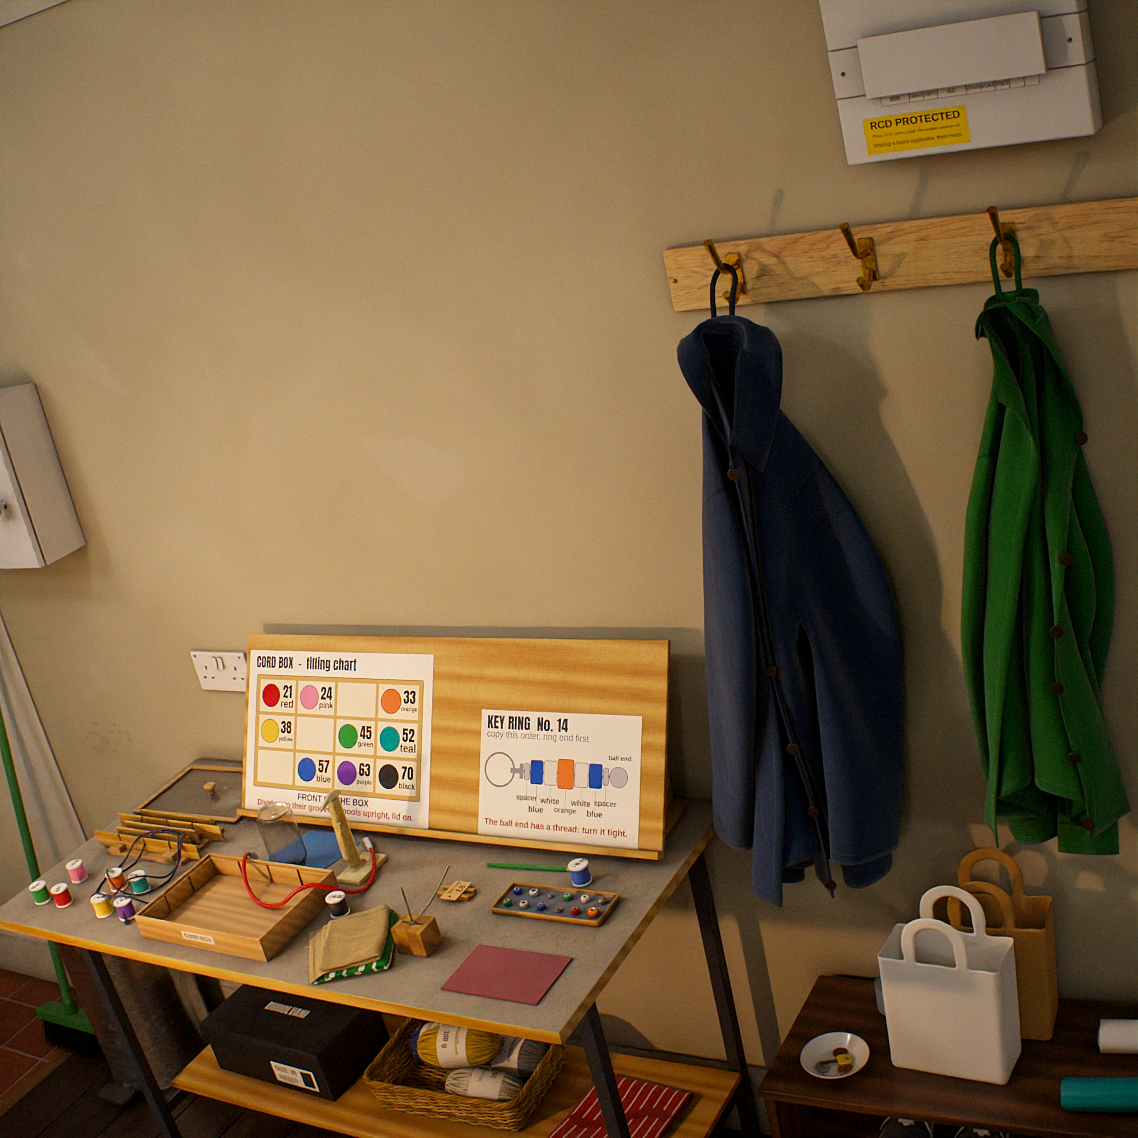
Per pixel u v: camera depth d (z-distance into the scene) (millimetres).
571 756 2252
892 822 2038
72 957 2913
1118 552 1846
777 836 2043
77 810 3208
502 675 2331
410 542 2405
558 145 1985
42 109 2403
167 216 2367
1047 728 1807
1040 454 1766
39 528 2697
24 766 3231
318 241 2243
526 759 2293
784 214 1875
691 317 2001
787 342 1949
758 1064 2530
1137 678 1903
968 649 1847
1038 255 1726
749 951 2427
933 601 2003
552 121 1974
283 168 2217
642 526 2179
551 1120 2431
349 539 2467
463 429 2261
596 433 2150
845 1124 2233
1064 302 1749
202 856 2486
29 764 3217
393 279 2207
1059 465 1751
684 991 2538
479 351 2187
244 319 2379
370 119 2108
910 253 1803
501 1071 2529
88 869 2520
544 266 2075
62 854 3308
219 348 2431
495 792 2316
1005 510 1766
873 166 1793
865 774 1992
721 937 2444
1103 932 2086
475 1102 2399
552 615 2328
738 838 2140
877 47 1626
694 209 1932
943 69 1601
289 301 2319
